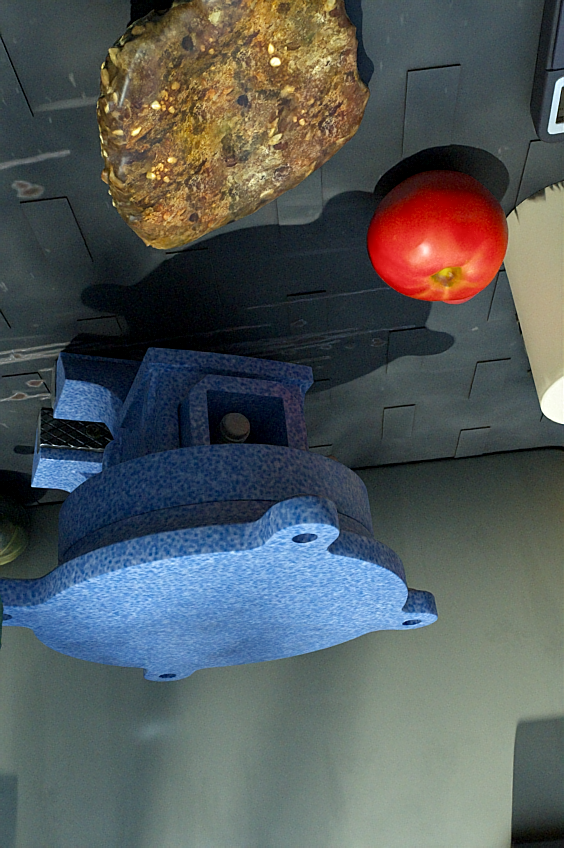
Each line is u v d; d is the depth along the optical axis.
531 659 0.659
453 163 0.434
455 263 0.412
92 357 0.548
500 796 0.620
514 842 0.598
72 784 0.644
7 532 0.667
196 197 0.360
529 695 0.648
